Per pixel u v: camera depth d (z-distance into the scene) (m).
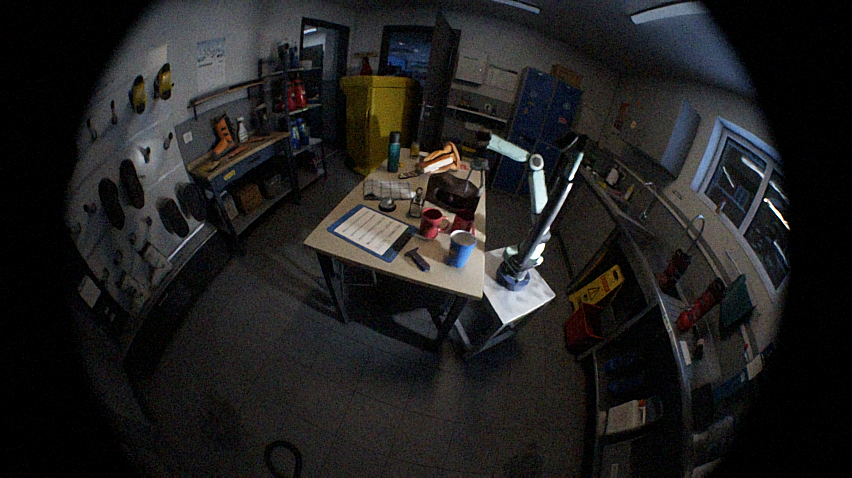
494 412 0.959
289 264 1.506
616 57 1.093
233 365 0.834
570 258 1.816
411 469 0.681
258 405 0.729
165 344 0.613
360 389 0.983
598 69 1.555
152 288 0.606
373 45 2.211
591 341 1.112
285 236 1.712
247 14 0.608
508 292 0.927
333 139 3.460
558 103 1.841
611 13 0.457
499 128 2.682
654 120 0.856
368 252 0.756
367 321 1.306
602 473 0.389
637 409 0.512
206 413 0.515
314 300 1.336
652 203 1.183
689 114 0.472
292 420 0.744
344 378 1.010
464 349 1.257
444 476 0.660
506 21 1.597
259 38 0.927
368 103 1.970
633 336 1.103
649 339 0.867
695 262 0.621
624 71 1.280
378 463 0.683
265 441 0.587
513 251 0.857
